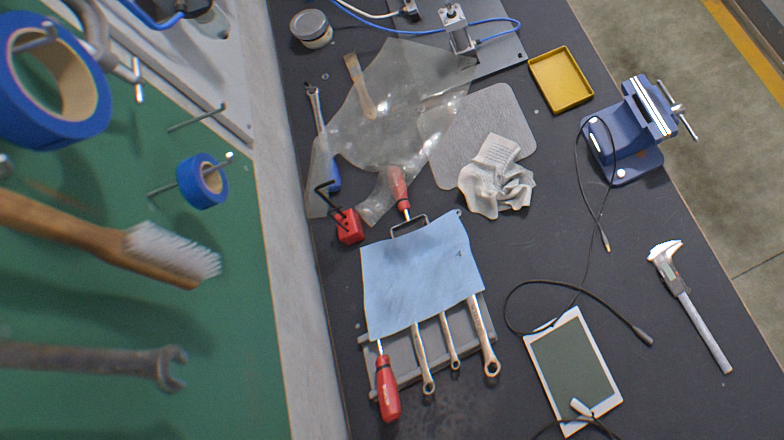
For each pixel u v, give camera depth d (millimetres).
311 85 1193
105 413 436
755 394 900
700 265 1013
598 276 1003
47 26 398
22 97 394
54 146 423
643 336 938
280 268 877
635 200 1082
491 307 975
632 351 936
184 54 808
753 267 1826
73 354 374
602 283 996
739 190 1973
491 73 1235
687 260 1018
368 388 908
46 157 478
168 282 514
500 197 1048
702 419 881
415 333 929
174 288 577
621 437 869
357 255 1027
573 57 1270
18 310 398
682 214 1066
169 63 755
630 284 995
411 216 1067
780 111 2149
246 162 867
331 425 838
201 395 554
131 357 419
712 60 2283
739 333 950
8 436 357
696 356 931
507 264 1016
